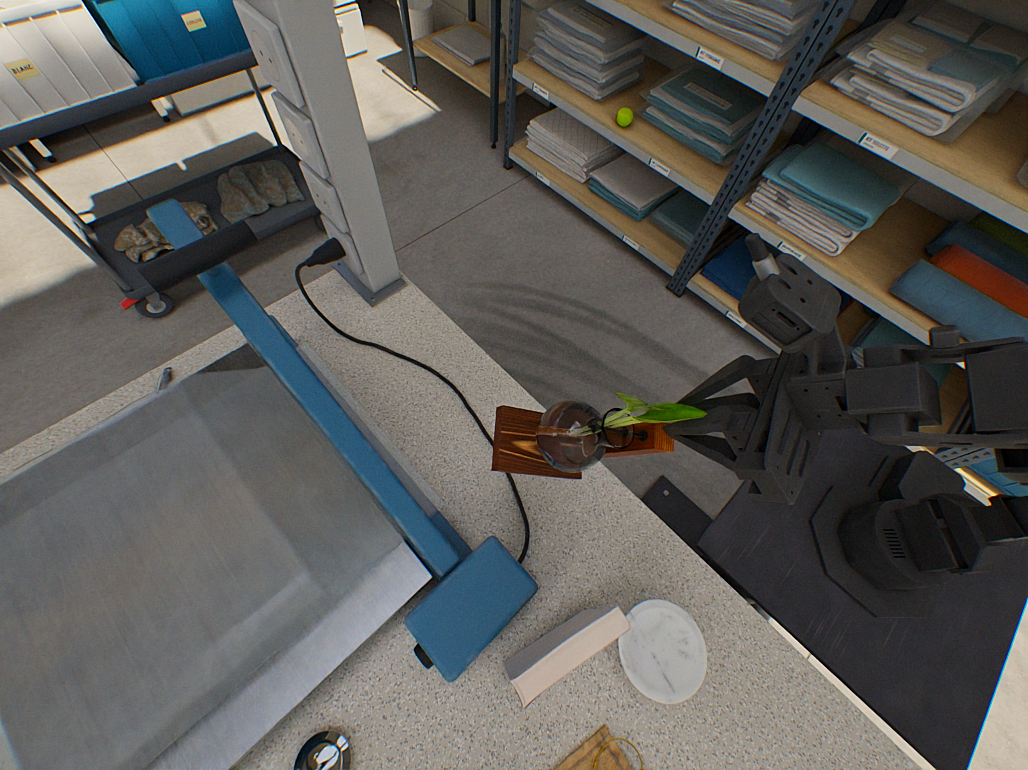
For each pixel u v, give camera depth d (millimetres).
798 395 296
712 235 1772
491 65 2178
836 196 1415
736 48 1383
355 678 565
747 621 626
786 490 281
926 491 727
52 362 1725
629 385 1846
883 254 1558
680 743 554
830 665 644
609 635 441
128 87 1307
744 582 691
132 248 1769
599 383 1841
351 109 584
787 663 604
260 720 471
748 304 265
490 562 516
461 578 506
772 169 1511
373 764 525
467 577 507
